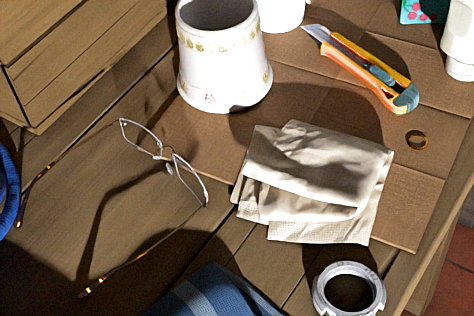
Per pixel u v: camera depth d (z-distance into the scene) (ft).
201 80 2.187
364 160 1.975
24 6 1.993
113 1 2.333
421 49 2.387
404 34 2.445
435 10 2.426
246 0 2.181
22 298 1.889
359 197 1.869
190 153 2.163
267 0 2.377
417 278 1.869
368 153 1.993
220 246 1.946
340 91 2.287
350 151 2.012
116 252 1.961
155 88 2.388
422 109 2.205
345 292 1.821
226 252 1.931
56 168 2.186
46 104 2.245
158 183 2.113
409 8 2.446
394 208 1.966
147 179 2.127
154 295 1.862
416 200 1.977
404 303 1.846
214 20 2.312
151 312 1.764
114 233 2.005
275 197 1.969
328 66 2.370
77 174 2.163
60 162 2.201
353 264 1.829
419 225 1.922
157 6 2.567
